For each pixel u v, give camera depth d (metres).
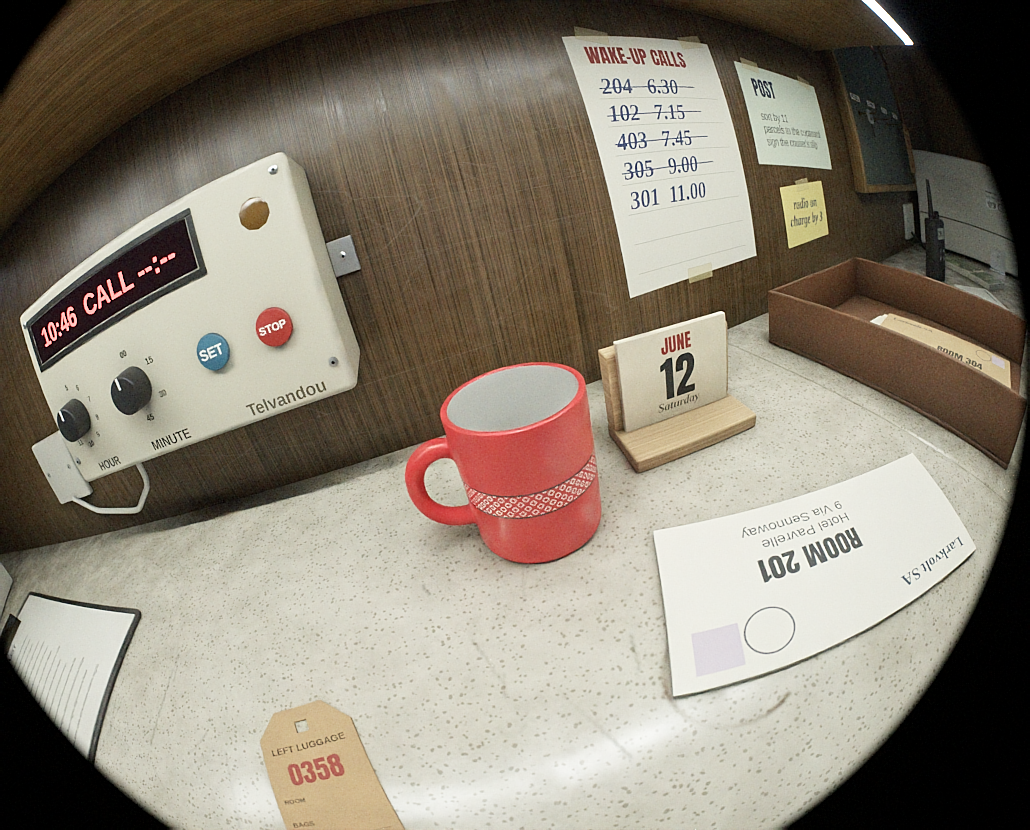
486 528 0.236
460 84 0.305
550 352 0.402
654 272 0.402
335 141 0.299
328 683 0.172
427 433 0.400
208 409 0.261
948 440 0.151
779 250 0.436
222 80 0.251
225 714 0.144
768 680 0.111
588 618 0.186
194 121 0.257
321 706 0.156
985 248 0.303
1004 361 0.131
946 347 0.215
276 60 0.258
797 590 0.143
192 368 0.249
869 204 0.468
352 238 0.329
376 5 0.247
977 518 0.083
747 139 0.378
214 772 0.101
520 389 0.270
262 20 0.202
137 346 0.232
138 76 0.176
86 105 0.156
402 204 0.330
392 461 0.382
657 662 0.148
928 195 0.311
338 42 0.267
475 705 0.152
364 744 0.134
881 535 0.136
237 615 0.225
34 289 0.242
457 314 0.371
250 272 0.242
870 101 0.386
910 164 0.430
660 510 0.241
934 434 0.166
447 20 0.280
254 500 0.367
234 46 0.221
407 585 0.238
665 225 0.388
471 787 0.108
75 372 0.219
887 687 0.060
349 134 0.300
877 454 0.191
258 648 0.197
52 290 0.194
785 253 0.440
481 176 0.337
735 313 0.445
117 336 0.225
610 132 0.346
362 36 0.270
